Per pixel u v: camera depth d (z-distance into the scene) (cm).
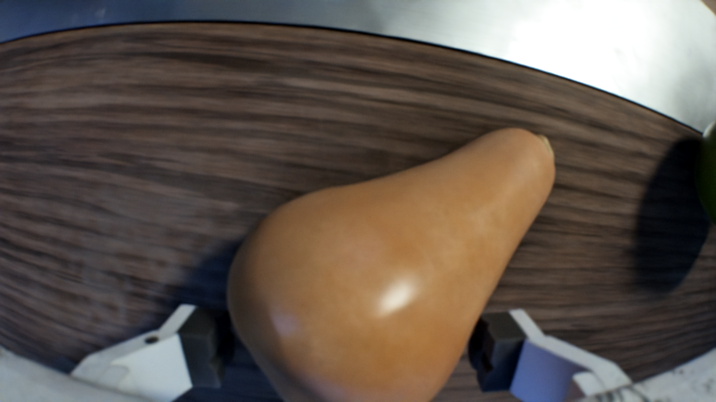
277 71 12.4
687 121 13.6
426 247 7.4
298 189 12.7
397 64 12.6
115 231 12.4
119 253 12.4
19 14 11.2
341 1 12.4
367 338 6.2
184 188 12.5
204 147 12.4
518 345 7.7
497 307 13.4
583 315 13.8
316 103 12.6
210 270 12.7
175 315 8.5
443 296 7.1
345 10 12.4
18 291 12.2
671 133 13.6
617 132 13.3
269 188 12.6
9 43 11.4
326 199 8.4
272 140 12.5
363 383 6.3
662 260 14.0
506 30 12.8
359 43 12.5
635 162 13.5
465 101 12.9
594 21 13.0
